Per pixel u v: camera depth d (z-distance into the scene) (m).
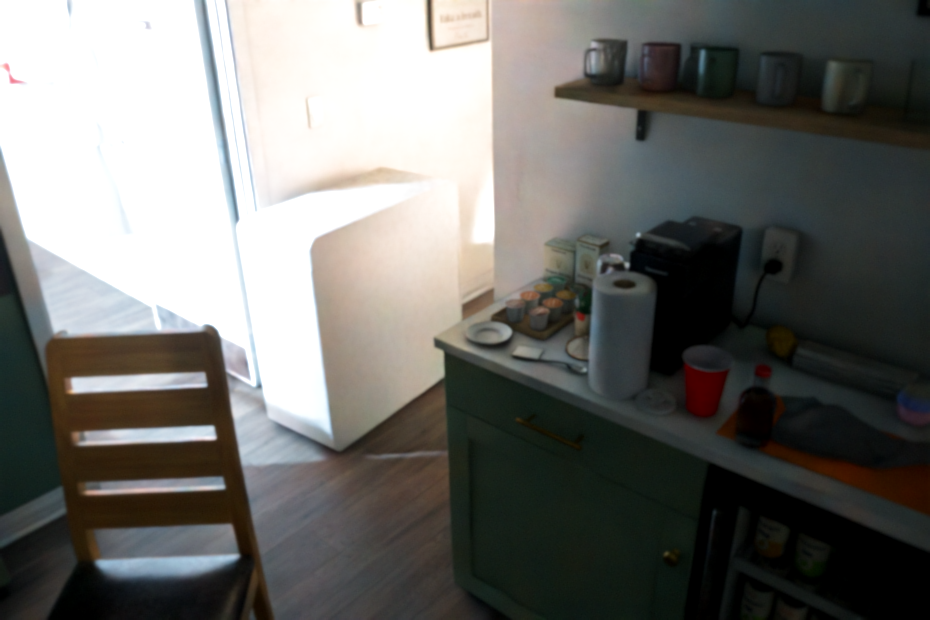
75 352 1.658
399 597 2.248
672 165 1.821
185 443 1.713
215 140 2.846
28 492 2.522
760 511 1.393
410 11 3.235
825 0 1.473
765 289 1.771
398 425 3.046
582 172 2.000
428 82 3.432
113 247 4.278
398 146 3.400
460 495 2.005
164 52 2.874
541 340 1.786
